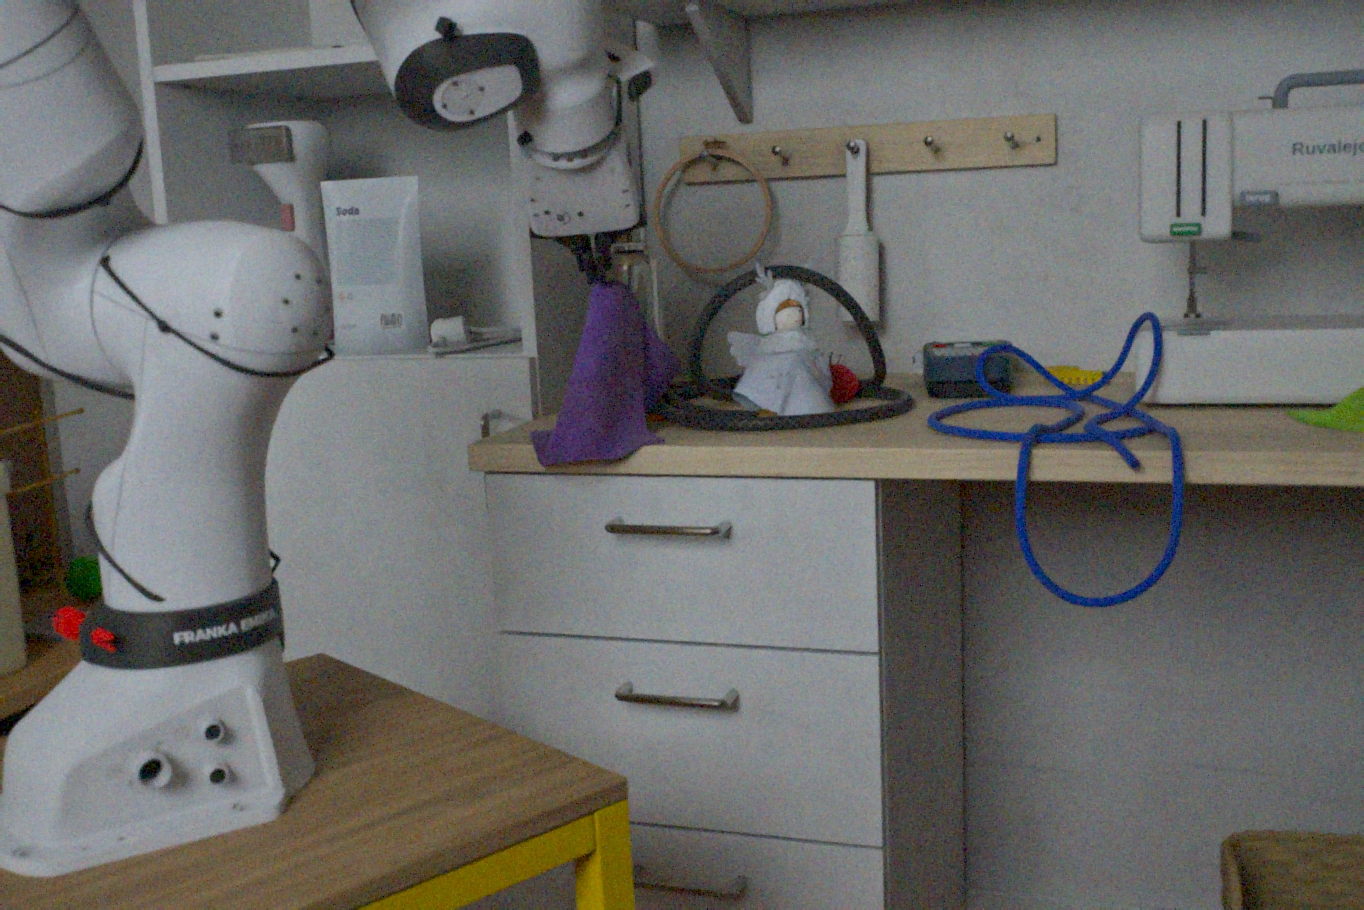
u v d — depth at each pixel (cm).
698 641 136.2
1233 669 174.0
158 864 85.5
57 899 81.4
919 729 151.7
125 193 91.1
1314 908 165.1
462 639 163.6
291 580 170.0
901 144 174.3
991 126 170.4
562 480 137.9
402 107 107.9
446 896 86.6
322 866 84.3
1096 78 167.0
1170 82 164.5
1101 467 119.7
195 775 90.7
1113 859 183.2
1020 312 174.8
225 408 87.7
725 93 175.0
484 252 194.3
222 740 91.4
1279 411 135.7
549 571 140.2
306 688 117.3
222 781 90.8
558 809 91.8
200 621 90.6
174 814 90.1
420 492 161.9
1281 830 175.5
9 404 221.0
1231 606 172.7
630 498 135.9
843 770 133.7
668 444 133.3
